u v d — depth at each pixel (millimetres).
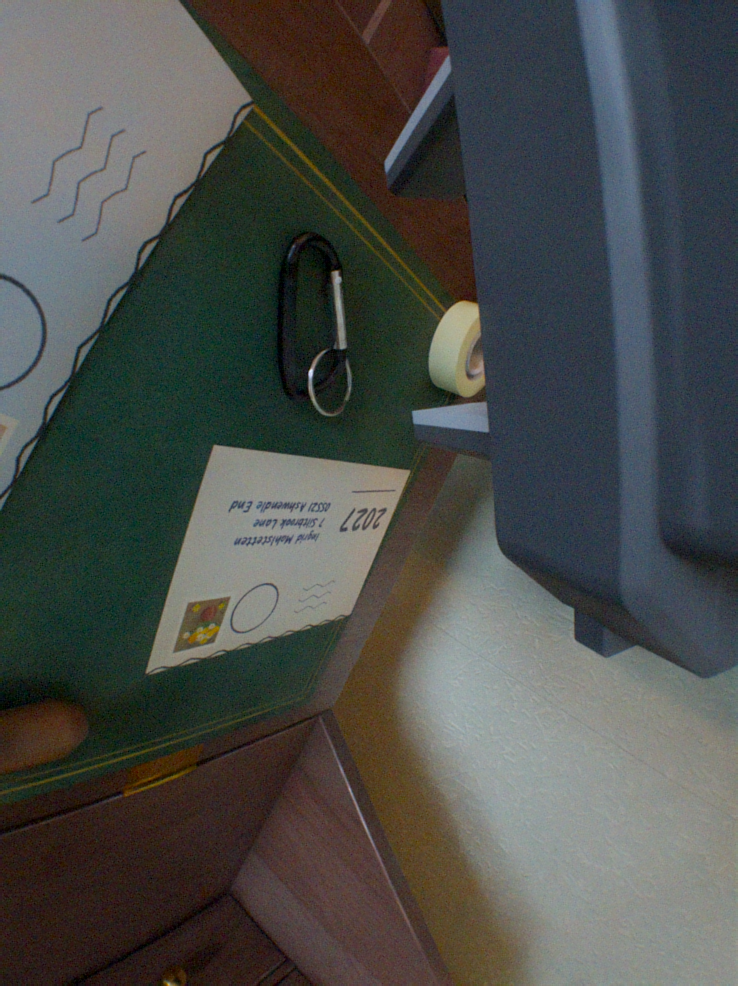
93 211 122
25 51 92
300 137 161
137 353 152
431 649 709
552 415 52
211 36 123
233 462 204
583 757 583
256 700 302
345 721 765
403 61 573
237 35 129
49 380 134
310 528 264
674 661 55
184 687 241
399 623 741
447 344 275
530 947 570
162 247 143
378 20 520
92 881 247
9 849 189
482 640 672
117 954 307
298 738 377
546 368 51
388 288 233
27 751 152
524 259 51
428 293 259
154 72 117
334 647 355
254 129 148
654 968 489
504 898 601
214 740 286
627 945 512
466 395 301
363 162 188
